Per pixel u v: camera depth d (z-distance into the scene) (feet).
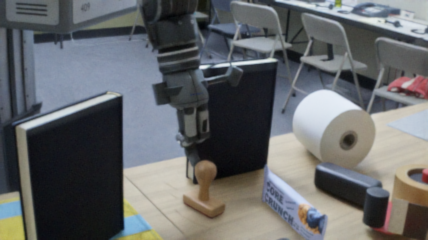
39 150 1.714
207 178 2.369
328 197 2.648
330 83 15.420
